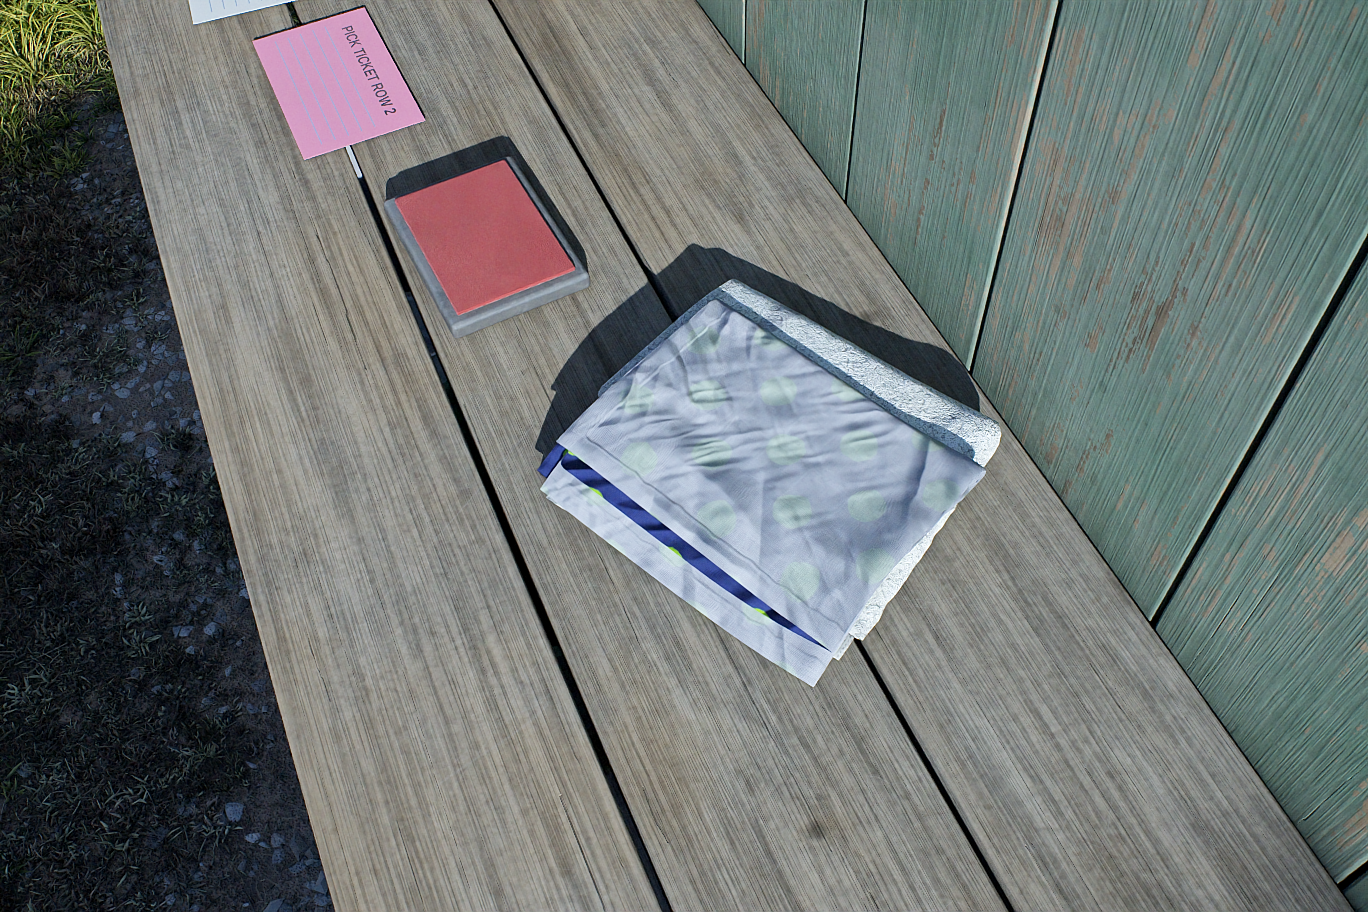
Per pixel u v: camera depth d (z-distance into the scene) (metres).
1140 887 0.504
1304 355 0.427
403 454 0.637
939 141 0.608
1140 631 0.569
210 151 0.772
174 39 0.837
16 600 1.585
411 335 0.682
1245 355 0.452
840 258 0.705
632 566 0.596
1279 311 0.428
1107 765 0.534
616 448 0.610
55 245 1.923
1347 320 0.399
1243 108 0.411
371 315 0.691
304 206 0.741
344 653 0.574
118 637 1.550
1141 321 0.505
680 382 0.629
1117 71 0.465
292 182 0.753
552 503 0.618
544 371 0.665
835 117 0.711
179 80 0.812
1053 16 0.491
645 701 0.557
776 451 0.604
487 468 0.632
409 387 0.661
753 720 0.550
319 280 0.707
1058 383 0.583
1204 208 0.446
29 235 1.939
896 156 0.656
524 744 0.547
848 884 0.509
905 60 0.611
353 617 0.585
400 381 0.664
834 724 0.548
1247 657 0.514
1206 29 0.414
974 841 0.525
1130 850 0.513
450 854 0.520
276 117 0.788
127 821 1.415
